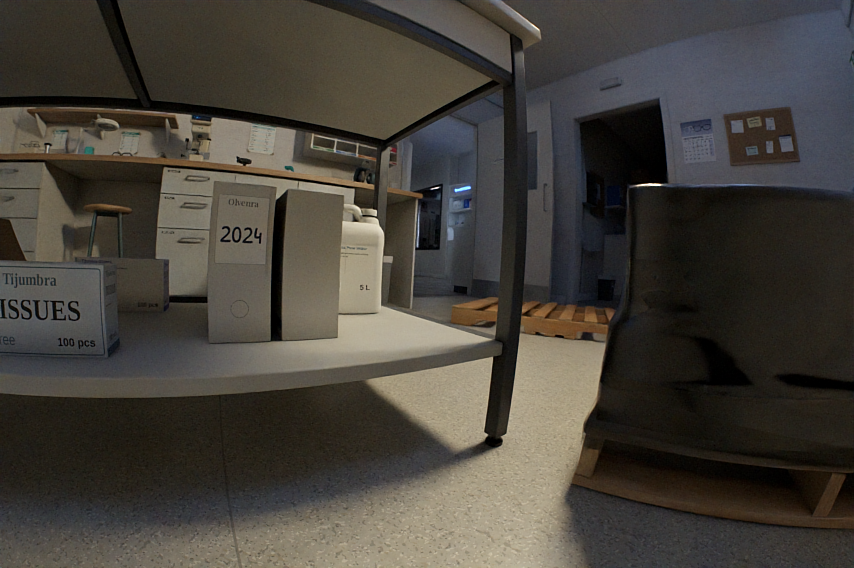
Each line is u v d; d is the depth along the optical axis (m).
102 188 1.608
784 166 1.373
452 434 0.629
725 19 1.427
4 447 0.235
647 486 0.367
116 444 0.392
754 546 0.187
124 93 0.525
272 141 2.340
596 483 0.406
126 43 0.363
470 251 3.737
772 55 1.241
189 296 1.610
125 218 1.733
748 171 1.642
